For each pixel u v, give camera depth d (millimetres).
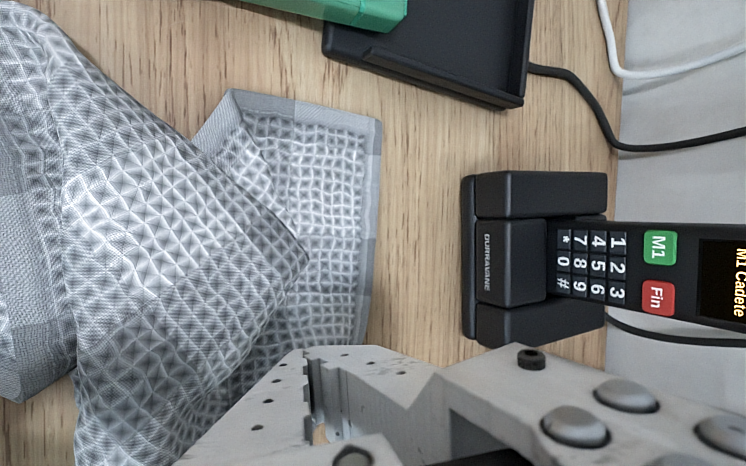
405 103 241
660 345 333
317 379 97
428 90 249
